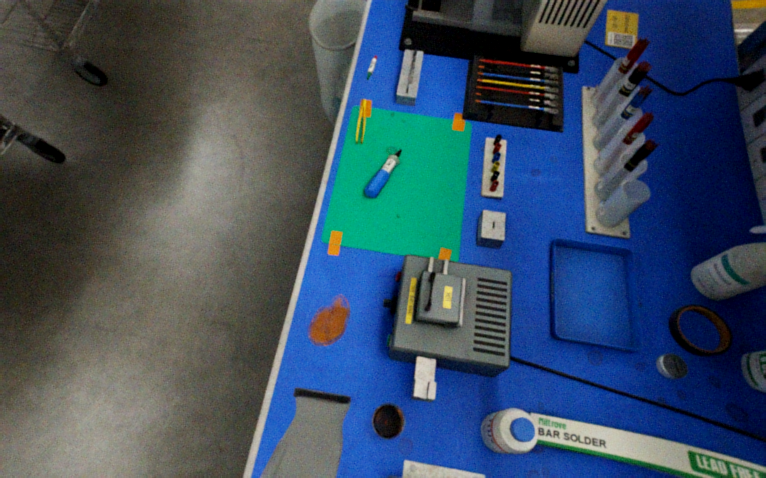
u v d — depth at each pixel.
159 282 1.768
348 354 0.816
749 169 1.018
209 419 1.566
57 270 1.777
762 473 0.741
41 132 2.044
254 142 2.067
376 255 0.901
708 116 1.079
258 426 0.764
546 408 0.789
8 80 2.153
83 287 1.751
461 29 1.165
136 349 1.658
